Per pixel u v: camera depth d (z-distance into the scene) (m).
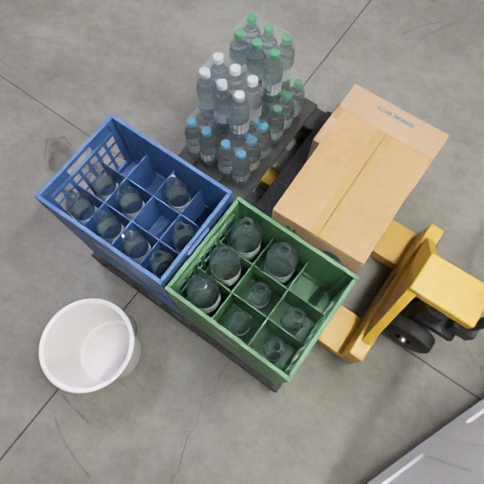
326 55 1.996
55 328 1.401
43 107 1.918
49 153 1.850
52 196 1.175
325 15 2.061
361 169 1.143
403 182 1.131
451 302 1.226
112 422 1.530
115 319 1.599
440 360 1.587
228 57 1.996
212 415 1.533
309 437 1.511
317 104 1.919
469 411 1.420
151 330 1.624
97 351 1.599
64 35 2.031
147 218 1.276
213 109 1.395
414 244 1.570
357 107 1.480
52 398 1.556
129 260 1.070
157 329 1.625
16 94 1.937
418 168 1.143
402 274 1.478
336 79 1.956
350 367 1.580
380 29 2.034
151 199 1.224
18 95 1.936
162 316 1.639
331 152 1.159
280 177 1.669
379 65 1.976
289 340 1.178
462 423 1.359
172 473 1.481
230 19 2.058
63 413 1.540
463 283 1.243
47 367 1.337
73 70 1.975
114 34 2.034
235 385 1.563
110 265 1.584
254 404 1.543
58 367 1.405
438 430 1.518
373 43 2.012
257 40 1.333
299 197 1.120
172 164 1.226
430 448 1.327
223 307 1.159
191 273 1.249
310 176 1.138
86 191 1.237
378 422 1.525
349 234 1.089
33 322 1.636
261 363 1.038
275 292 1.252
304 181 1.134
